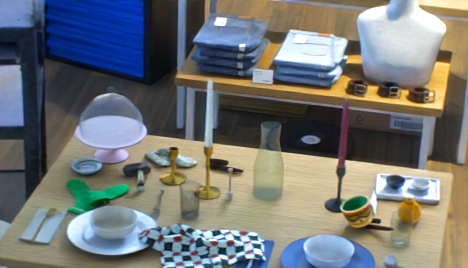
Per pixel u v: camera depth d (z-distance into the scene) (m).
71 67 6.969
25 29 4.710
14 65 5.360
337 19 7.653
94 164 4.457
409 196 4.323
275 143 5.934
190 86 5.721
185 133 6.361
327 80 5.658
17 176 5.548
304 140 5.967
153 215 4.203
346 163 4.542
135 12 6.688
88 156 4.527
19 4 4.906
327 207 4.271
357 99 5.589
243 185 4.388
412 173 4.496
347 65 5.880
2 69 5.323
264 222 4.188
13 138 4.899
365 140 6.357
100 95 6.690
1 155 6.112
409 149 6.292
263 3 7.830
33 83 4.803
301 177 4.447
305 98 5.636
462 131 6.095
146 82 6.809
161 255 3.989
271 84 5.685
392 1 5.618
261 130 6.413
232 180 4.415
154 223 4.124
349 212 4.125
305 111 6.536
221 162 4.498
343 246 3.998
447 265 5.423
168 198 4.298
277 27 7.523
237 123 6.469
